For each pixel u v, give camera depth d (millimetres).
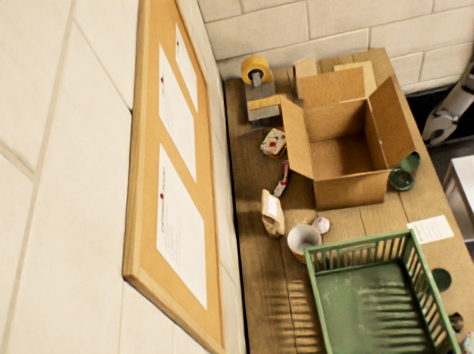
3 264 342
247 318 1382
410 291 1322
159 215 713
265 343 1332
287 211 1554
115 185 584
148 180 693
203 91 1383
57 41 499
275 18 1773
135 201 605
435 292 1104
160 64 903
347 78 1476
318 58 1962
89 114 546
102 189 543
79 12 573
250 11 1740
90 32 596
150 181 701
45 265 398
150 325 619
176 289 736
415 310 1291
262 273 1450
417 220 1444
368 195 1452
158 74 875
